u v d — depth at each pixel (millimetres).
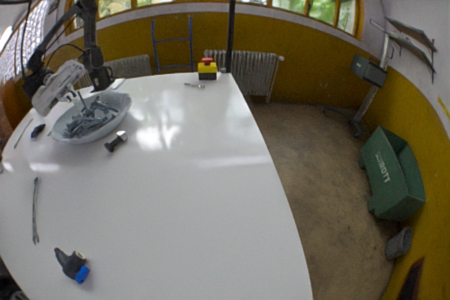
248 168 264
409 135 926
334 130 1749
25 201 165
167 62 1614
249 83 1875
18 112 1268
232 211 210
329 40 1401
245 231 189
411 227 501
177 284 137
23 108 1421
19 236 92
